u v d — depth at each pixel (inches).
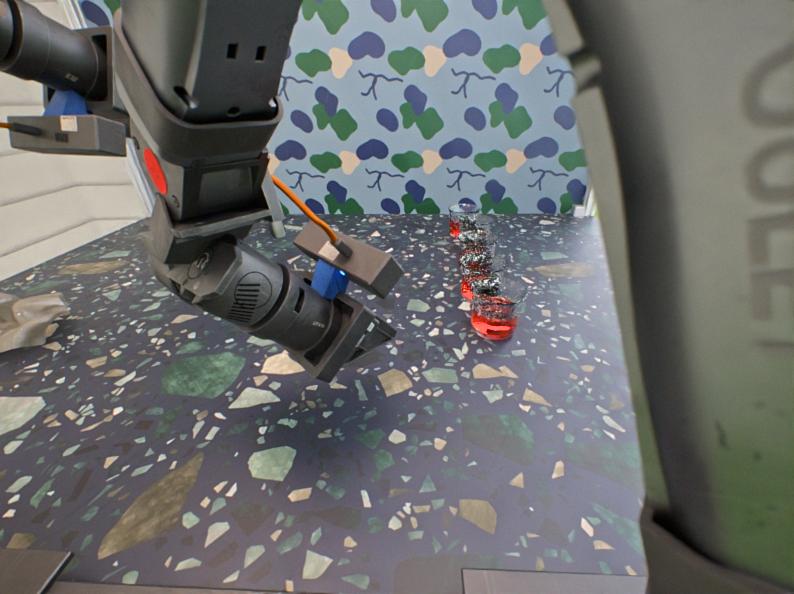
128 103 6.39
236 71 5.55
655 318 2.22
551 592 8.53
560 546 10.66
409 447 13.75
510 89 34.41
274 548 10.73
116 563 10.44
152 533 11.15
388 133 36.95
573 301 23.28
